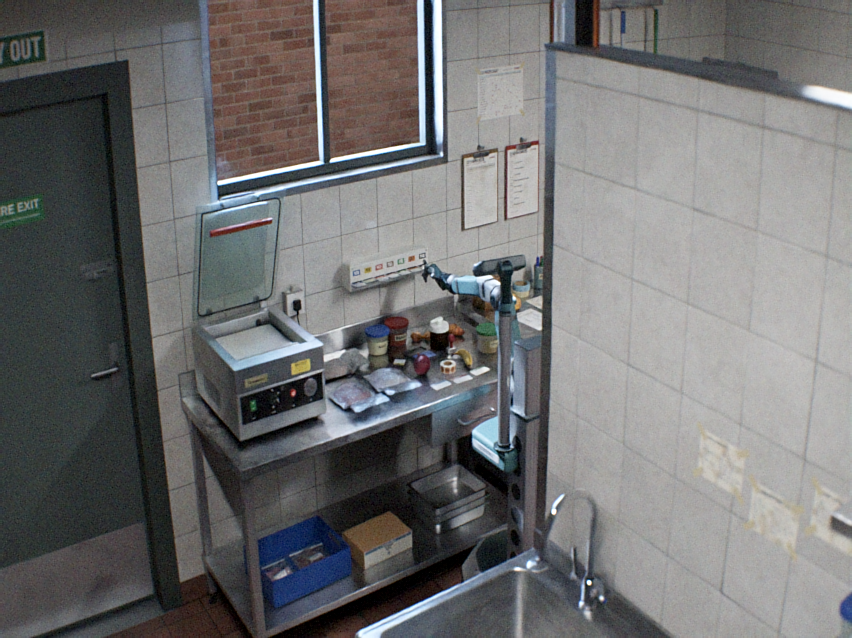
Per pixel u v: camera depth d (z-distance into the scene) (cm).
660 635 258.8
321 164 434.4
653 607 262.1
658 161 233.9
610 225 253.4
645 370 250.7
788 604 217.8
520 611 301.4
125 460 414.4
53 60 346.8
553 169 269.7
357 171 438.2
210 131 390.7
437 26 445.1
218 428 384.4
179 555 427.6
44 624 407.7
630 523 265.6
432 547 432.2
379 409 396.3
